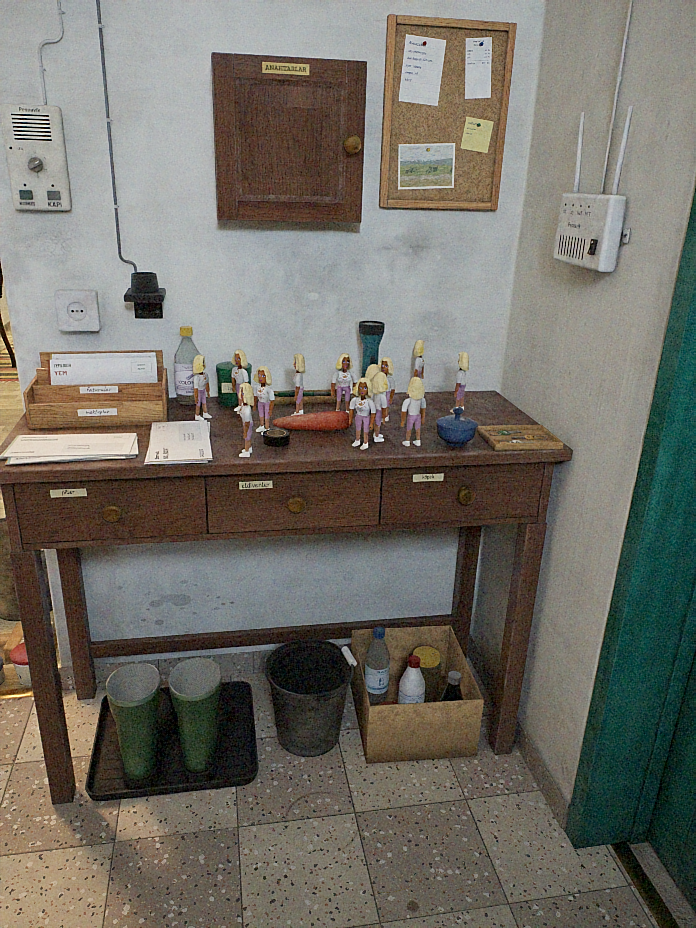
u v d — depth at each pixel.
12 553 1.327
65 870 1.423
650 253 1.163
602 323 1.314
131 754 1.560
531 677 1.682
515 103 1.548
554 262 1.487
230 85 1.375
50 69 1.379
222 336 1.632
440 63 1.480
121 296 1.561
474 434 1.399
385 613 2.000
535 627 1.647
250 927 1.327
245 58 1.362
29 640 1.402
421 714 1.664
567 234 1.351
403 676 1.798
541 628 1.616
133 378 1.531
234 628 1.935
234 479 1.346
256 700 1.896
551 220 1.493
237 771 1.664
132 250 1.529
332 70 1.395
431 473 1.412
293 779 1.653
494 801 1.611
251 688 1.894
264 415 1.552
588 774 1.428
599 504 1.348
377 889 1.405
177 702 1.539
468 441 1.399
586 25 1.328
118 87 1.409
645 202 1.170
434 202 1.579
